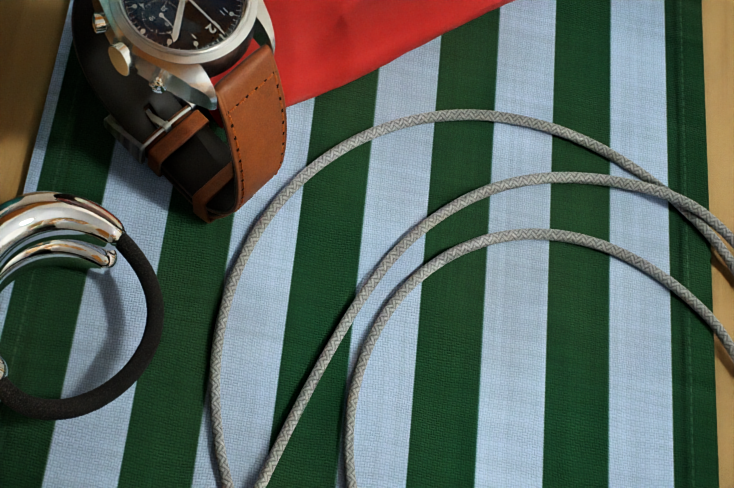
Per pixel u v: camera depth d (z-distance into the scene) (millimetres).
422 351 391
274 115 371
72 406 348
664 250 421
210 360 377
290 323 388
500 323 400
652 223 425
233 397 375
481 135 429
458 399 386
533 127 432
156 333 363
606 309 408
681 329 409
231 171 398
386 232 407
